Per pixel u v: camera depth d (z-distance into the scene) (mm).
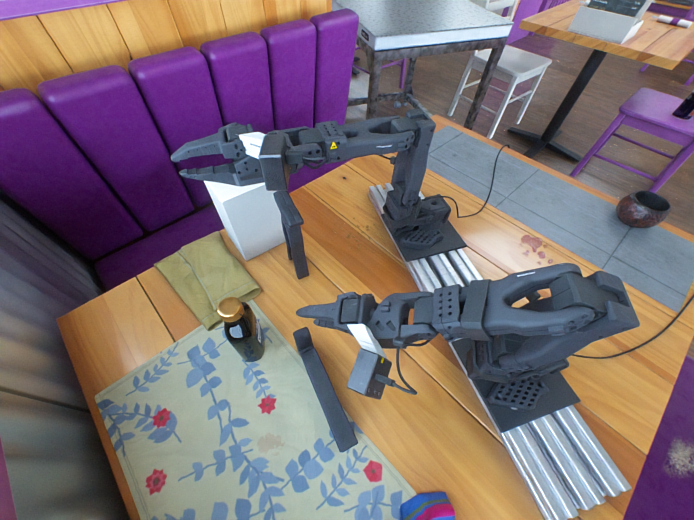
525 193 749
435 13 1514
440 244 595
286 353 493
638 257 630
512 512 376
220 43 784
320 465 402
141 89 720
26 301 508
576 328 244
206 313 523
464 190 752
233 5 863
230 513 370
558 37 1554
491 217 696
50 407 411
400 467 403
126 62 780
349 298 362
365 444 417
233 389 458
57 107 630
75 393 462
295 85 1003
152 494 380
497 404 410
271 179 301
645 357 500
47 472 327
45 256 710
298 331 428
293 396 453
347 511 374
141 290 561
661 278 598
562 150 2117
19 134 617
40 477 318
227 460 403
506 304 276
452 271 563
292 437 421
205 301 542
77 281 795
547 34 1580
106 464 418
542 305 302
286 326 523
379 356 295
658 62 1351
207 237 627
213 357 487
